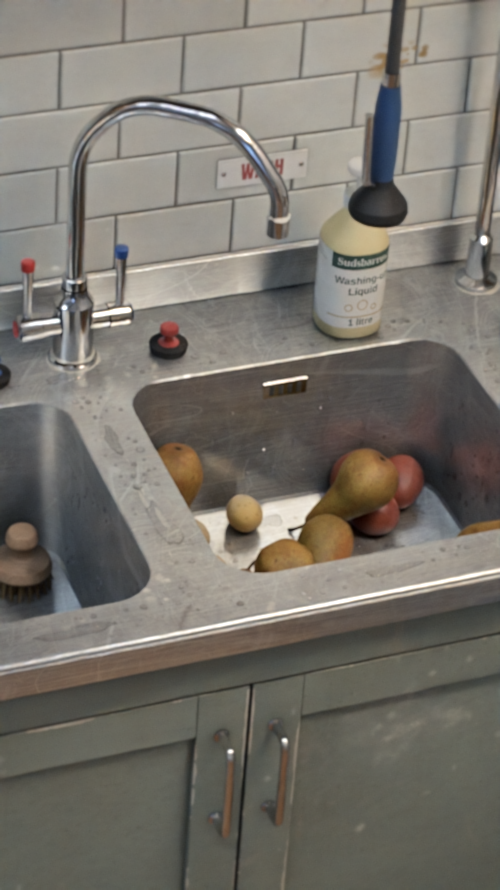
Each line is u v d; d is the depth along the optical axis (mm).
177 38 3169
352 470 3286
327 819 3181
